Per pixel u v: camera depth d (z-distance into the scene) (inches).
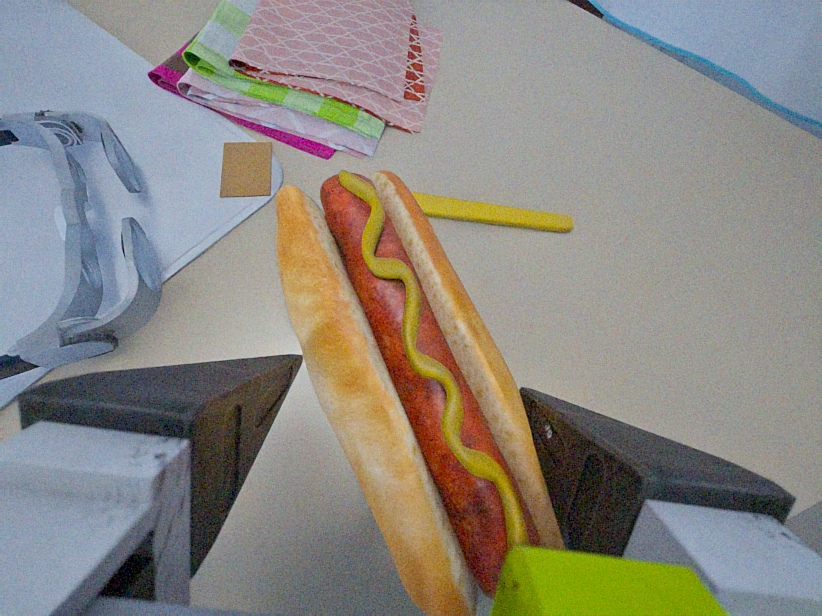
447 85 11.03
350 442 3.97
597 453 2.77
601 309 8.48
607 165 10.49
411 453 3.58
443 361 4.14
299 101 9.38
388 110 9.91
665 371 8.03
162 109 9.14
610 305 8.55
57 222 6.59
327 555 5.90
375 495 3.78
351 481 6.38
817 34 11.08
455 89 11.00
